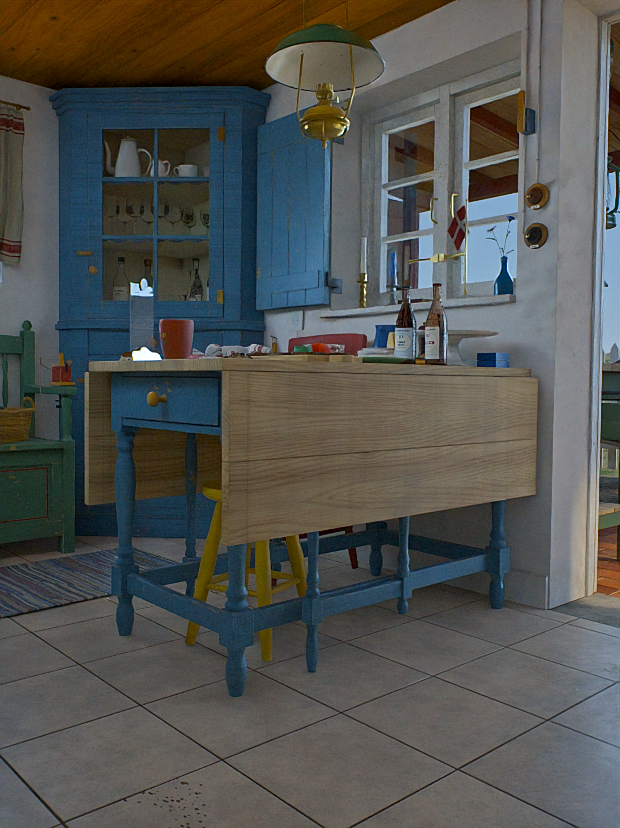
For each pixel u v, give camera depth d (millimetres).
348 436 1749
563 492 2336
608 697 1660
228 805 1222
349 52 2162
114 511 3309
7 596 2349
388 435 1840
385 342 2563
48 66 3083
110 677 1742
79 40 2844
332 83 2259
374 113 3036
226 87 3165
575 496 2386
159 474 2154
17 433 2897
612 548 3176
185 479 2166
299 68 2219
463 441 2042
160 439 2152
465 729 1500
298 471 1650
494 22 2414
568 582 2376
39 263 3321
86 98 3217
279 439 1610
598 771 1342
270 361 1620
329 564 2843
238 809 1211
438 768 1347
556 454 2300
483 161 2685
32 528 2879
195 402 1700
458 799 1247
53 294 3367
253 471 1567
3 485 2810
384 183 3062
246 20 2673
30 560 2856
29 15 2653
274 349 3253
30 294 3299
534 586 2322
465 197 2766
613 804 1237
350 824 1174
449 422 1998
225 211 3229
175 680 1729
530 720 1543
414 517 2699
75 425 3304
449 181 2770
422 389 1920
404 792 1267
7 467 2818
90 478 2014
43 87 3301
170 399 1781
